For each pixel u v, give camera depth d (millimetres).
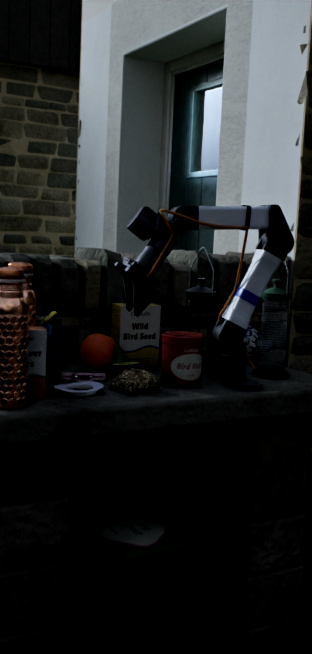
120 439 2044
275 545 1819
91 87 3753
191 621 2052
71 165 5939
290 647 1891
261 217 1702
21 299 1394
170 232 1667
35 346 1481
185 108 3387
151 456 2102
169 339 1653
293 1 2261
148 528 1803
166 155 3517
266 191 2402
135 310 1668
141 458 2090
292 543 1847
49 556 1513
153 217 1664
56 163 5876
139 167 3509
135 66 3430
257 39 2435
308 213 2263
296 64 2252
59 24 5640
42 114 5771
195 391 1645
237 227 1683
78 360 1976
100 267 1943
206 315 2119
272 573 1830
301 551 1866
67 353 1957
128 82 3423
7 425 1361
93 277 1937
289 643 1887
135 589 1658
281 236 1704
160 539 1782
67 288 1902
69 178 5945
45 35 5597
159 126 3533
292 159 2277
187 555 1806
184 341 1641
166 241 1666
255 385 1684
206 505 1969
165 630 2040
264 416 1666
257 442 1750
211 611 1953
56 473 1499
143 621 2081
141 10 3218
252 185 2474
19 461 1455
